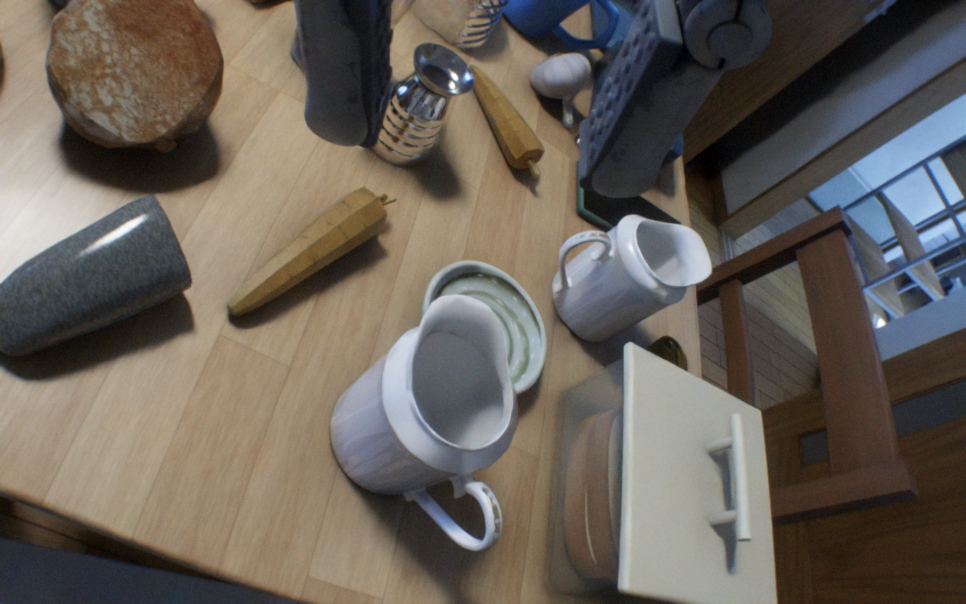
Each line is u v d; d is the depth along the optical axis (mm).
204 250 315
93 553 727
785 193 2041
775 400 1939
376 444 263
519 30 634
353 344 343
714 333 1889
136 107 281
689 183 2298
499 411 292
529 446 379
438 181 445
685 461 339
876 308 3135
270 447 288
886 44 1789
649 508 305
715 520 322
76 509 223
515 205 483
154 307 285
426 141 421
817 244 734
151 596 370
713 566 312
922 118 1652
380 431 256
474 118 507
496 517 246
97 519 226
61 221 273
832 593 1230
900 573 1120
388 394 249
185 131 302
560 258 400
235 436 280
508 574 327
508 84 565
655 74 78
